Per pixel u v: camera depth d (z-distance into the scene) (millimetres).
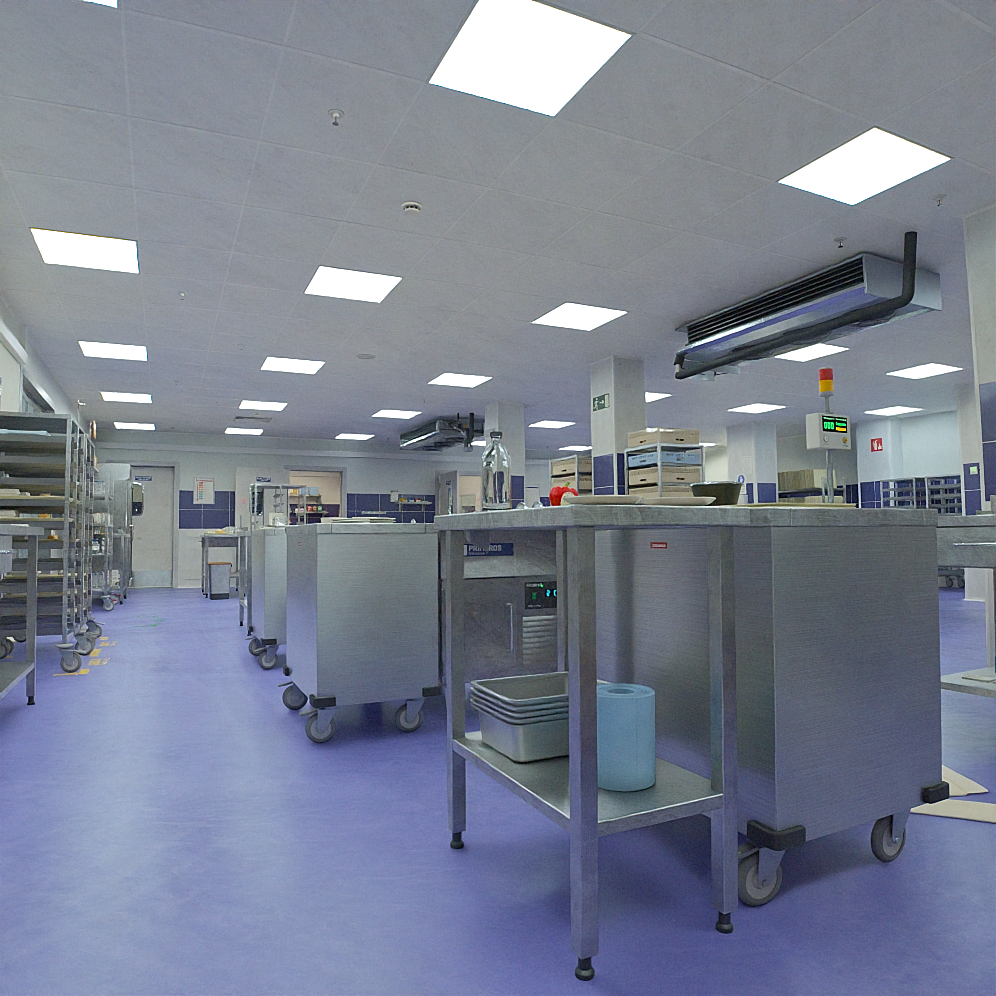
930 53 2550
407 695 2965
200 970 1322
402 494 13669
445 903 1595
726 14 2386
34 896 1582
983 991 1203
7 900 1557
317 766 2583
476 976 1316
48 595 5108
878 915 1488
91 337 6245
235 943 1420
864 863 1737
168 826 2016
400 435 12418
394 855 1846
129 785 2352
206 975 1306
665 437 6612
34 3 2249
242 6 2325
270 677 4248
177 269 4701
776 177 3538
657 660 1864
